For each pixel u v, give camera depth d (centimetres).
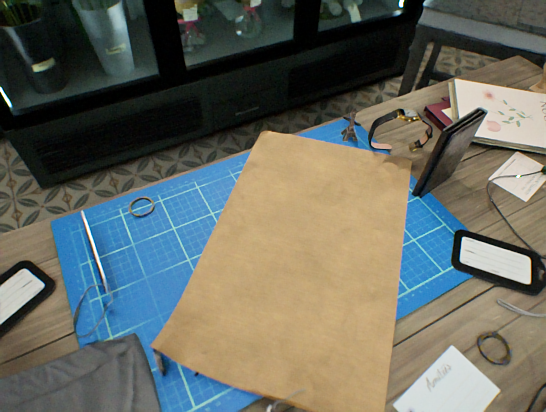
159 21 143.1
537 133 57.9
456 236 47.5
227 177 53.4
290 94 199.6
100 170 180.8
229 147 192.0
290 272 44.2
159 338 37.5
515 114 59.5
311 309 41.5
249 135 197.8
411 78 134.3
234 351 38.4
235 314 41.0
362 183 53.0
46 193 171.5
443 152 45.5
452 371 38.0
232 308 41.4
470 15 113.0
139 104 163.0
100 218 48.7
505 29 111.2
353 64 206.3
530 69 72.0
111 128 164.4
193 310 41.1
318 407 34.9
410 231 48.2
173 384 36.7
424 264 45.3
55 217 49.0
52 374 36.4
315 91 204.9
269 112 201.5
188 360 36.8
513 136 57.2
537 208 51.2
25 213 164.4
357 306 41.8
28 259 45.1
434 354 39.1
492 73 71.0
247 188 52.0
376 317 41.0
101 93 151.8
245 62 172.9
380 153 56.7
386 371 37.8
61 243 46.3
